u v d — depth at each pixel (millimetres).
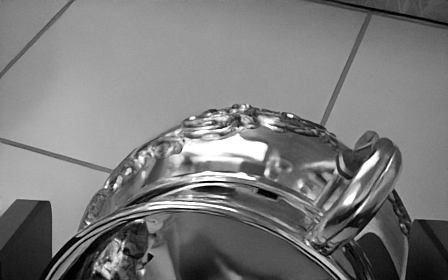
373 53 369
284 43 375
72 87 351
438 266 144
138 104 342
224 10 397
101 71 360
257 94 347
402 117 335
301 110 338
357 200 132
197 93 347
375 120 333
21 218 150
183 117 335
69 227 290
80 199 300
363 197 131
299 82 353
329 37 379
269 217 152
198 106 341
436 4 378
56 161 316
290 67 361
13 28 386
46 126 332
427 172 310
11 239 139
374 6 391
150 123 333
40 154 319
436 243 148
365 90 348
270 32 382
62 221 292
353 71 359
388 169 134
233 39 378
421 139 324
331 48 372
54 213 295
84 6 400
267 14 394
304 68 361
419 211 295
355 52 370
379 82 353
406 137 325
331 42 376
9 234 141
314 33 381
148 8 398
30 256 149
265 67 361
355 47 373
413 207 296
